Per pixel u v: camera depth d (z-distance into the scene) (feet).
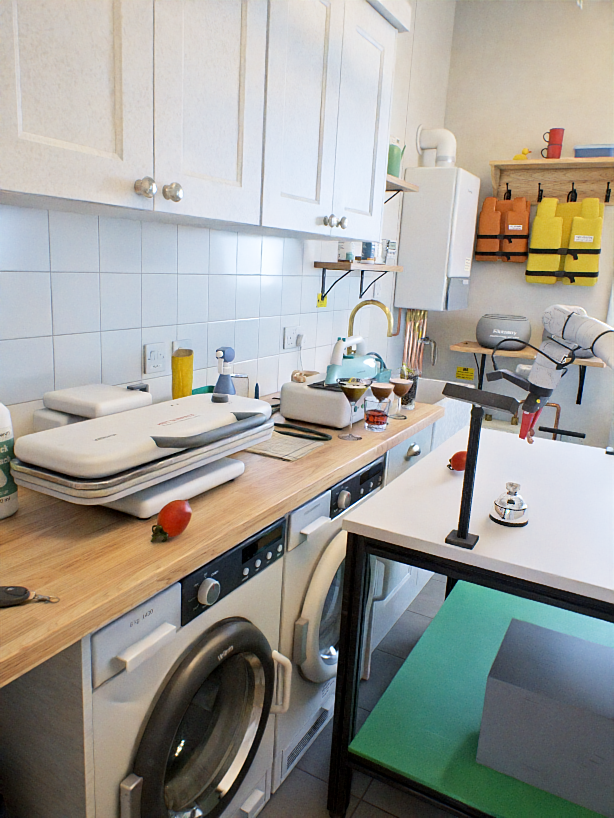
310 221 6.134
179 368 5.613
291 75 5.505
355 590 4.872
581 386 11.614
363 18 6.419
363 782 5.786
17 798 3.692
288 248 7.793
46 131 3.500
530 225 11.582
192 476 4.408
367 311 10.213
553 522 4.925
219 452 4.441
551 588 4.132
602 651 5.304
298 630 5.306
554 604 4.141
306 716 5.900
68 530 3.794
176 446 3.801
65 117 3.592
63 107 3.570
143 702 3.702
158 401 6.147
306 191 6.035
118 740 3.557
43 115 3.468
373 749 5.160
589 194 10.966
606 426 11.537
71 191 3.672
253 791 5.177
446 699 5.808
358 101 6.671
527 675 4.933
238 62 4.850
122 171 3.982
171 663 3.885
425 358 13.013
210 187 4.751
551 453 6.831
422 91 10.839
